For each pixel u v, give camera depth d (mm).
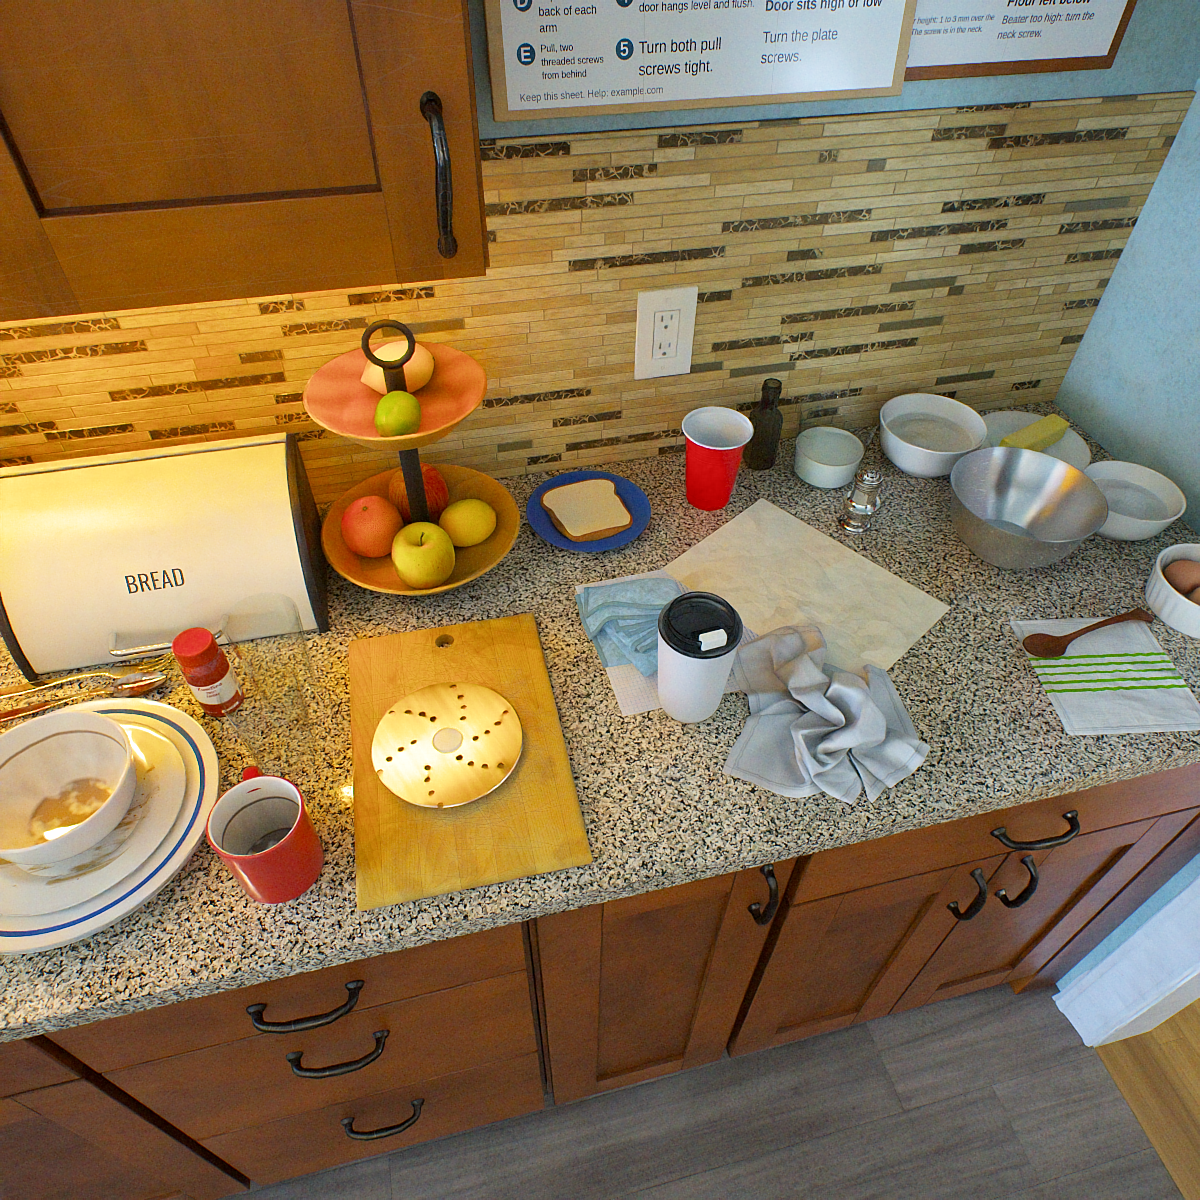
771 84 887
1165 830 1135
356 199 613
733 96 886
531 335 1074
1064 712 943
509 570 1090
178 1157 1106
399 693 930
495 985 954
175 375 999
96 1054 831
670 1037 1291
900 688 965
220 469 965
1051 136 1054
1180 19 997
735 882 913
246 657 983
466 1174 1404
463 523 1040
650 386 1171
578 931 904
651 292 1065
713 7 833
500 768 865
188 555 936
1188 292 1116
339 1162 1305
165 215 591
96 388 986
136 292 622
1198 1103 1491
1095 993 1499
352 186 614
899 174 1041
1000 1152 1436
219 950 750
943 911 1149
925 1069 1523
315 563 995
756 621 1032
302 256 632
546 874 804
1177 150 1098
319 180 606
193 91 551
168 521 935
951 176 1060
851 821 847
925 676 977
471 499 1067
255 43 541
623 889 807
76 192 575
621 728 921
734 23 845
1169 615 1028
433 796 829
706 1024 1261
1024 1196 1393
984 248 1146
